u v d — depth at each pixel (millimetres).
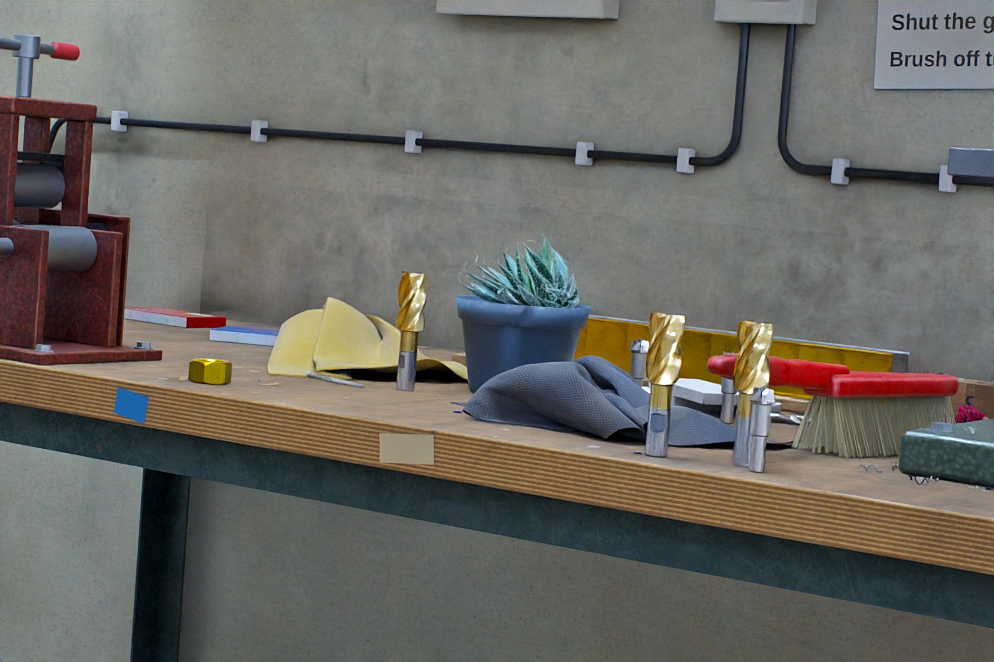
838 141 2080
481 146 2292
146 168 2580
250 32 2487
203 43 2527
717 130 2153
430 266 2351
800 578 1465
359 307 2406
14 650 2718
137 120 2566
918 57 2028
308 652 2454
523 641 2291
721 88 2150
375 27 2387
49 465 2678
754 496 1445
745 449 1507
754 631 2139
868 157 2063
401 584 2379
